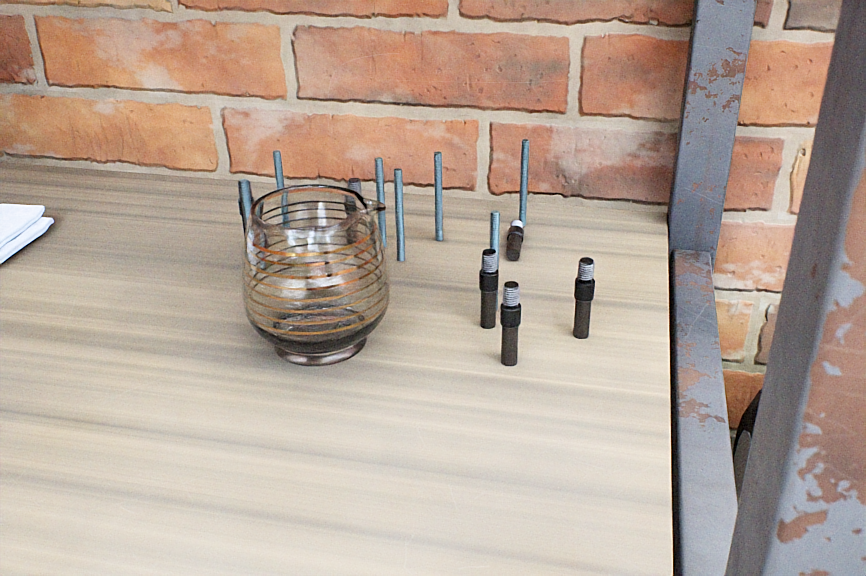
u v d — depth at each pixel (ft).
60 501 1.378
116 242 2.225
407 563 1.252
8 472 1.441
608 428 1.522
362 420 1.551
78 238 2.250
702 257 2.236
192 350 1.765
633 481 1.400
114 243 2.220
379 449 1.479
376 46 2.430
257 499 1.375
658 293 1.949
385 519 1.331
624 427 1.524
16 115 2.811
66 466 1.452
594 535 1.296
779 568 0.598
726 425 1.622
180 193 2.514
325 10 2.414
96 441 1.510
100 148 2.798
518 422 1.540
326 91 2.527
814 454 0.549
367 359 1.727
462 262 2.099
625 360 1.711
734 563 0.722
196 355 1.748
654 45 2.260
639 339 1.779
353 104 2.528
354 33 2.426
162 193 2.516
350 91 2.511
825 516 0.569
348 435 1.514
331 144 2.604
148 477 1.425
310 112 2.571
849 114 0.486
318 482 1.408
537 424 1.534
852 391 0.522
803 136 2.284
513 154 2.489
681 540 1.367
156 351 1.764
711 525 1.393
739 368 2.650
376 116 2.529
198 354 1.752
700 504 1.435
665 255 2.117
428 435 1.511
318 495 1.381
